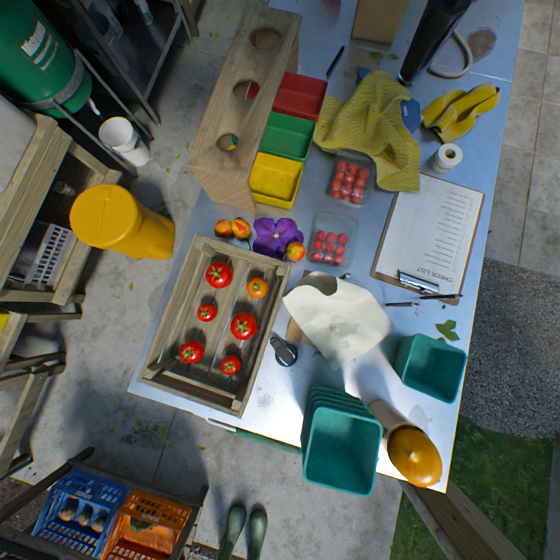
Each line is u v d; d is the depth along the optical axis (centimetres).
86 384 130.3
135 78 137.1
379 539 117.9
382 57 57.7
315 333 47.1
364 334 46.3
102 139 131.7
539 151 149.9
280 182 52.7
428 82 56.6
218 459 124.0
